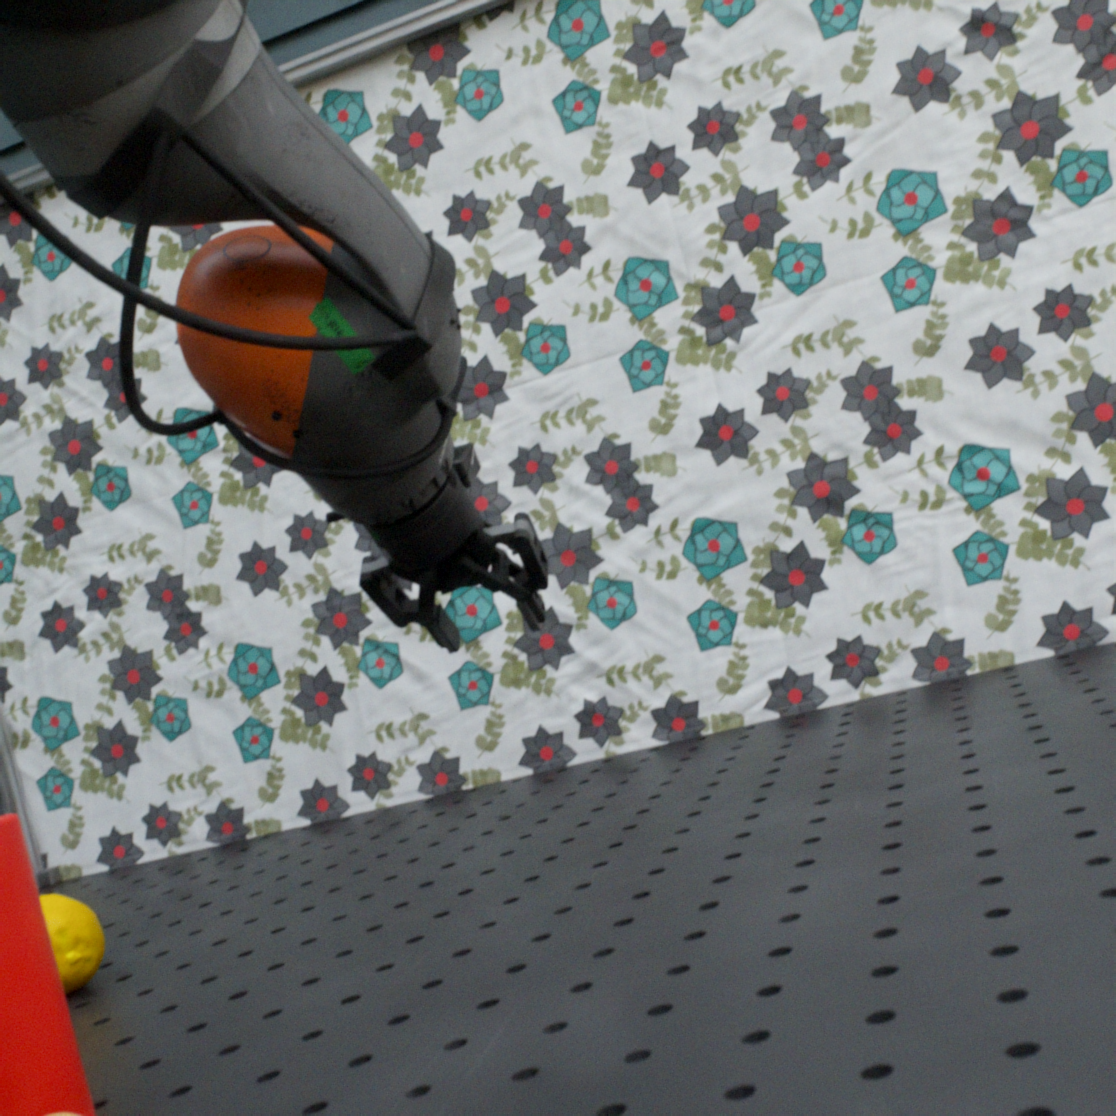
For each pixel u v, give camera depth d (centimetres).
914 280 129.5
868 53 129.3
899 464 131.0
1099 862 65.1
